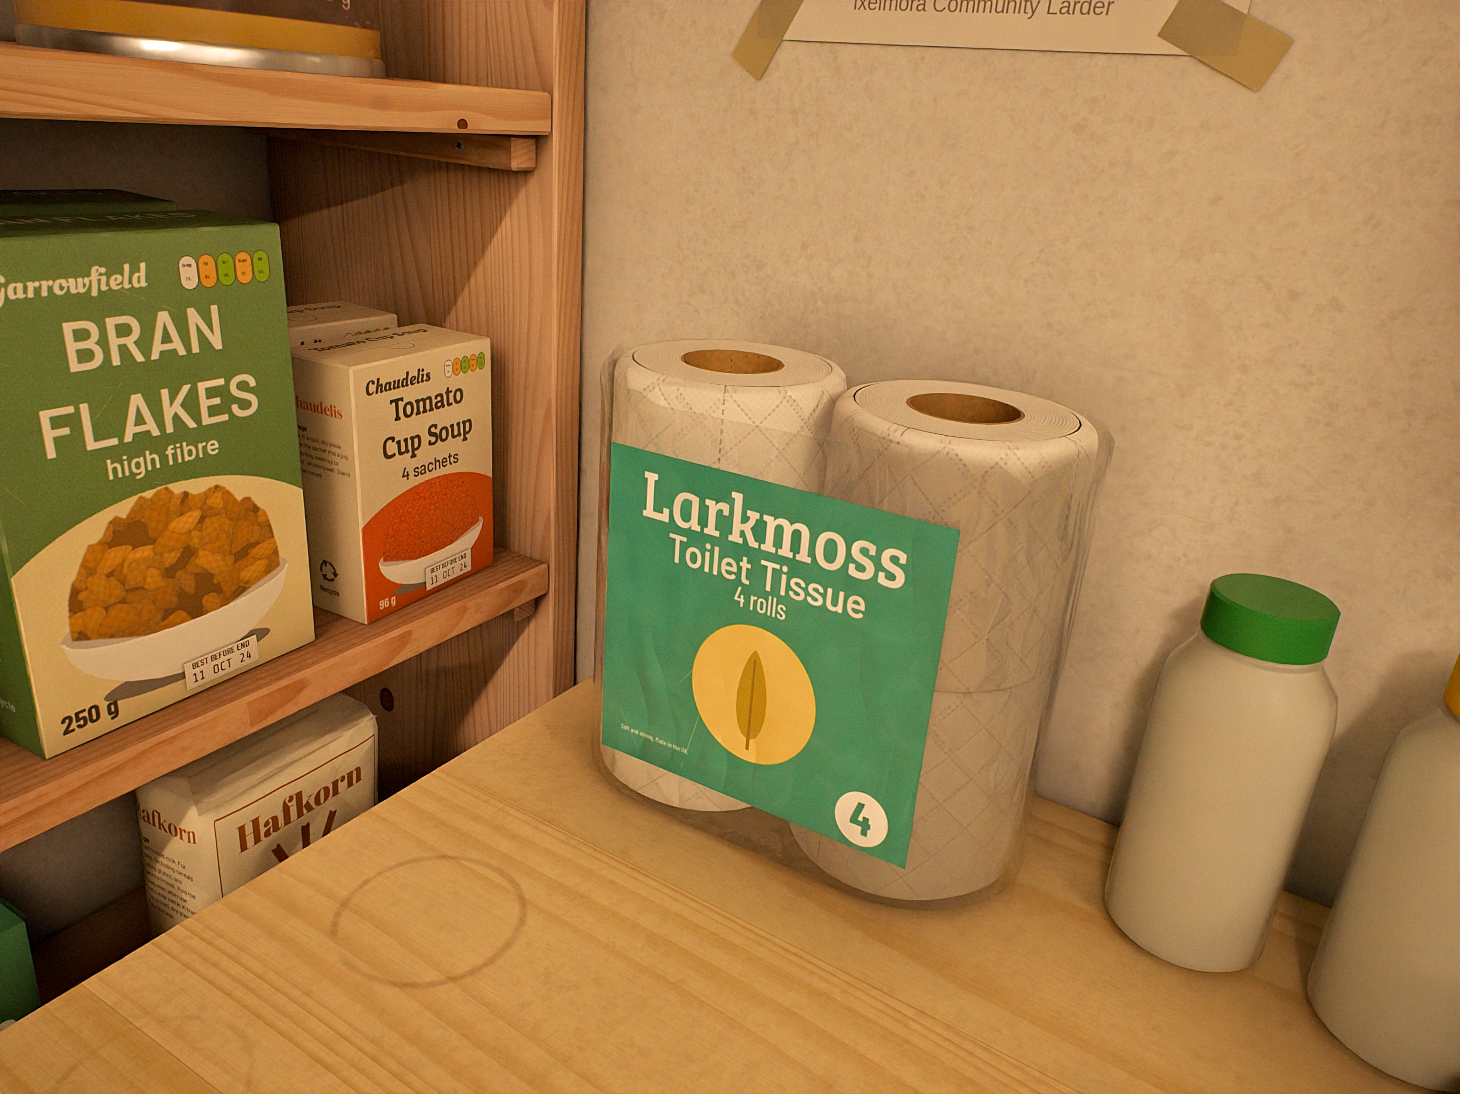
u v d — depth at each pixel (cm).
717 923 43.8
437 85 49.2
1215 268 43.8
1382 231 40.6
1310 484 44.2
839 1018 39.8
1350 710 45.9
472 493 60.9
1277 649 38.6
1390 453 42.5
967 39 46.3
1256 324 43.6
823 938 43.5
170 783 52.6
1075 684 52.2
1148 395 46.6
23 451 40.0
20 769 43.3
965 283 49.4
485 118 51.8
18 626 41.5
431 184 61.5
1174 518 47.5
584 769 52.9
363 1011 38.6
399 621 56.8
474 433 59.8
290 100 43.2
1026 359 48.9
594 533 66.3
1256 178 42.2
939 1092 37.2
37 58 35.6
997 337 49.3
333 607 56.9
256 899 43.3
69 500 41.8
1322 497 44.1
